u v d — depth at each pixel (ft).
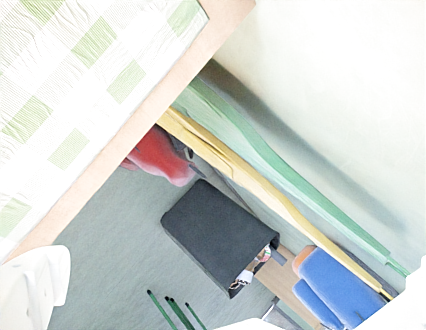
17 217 1.951
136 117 2.150
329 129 3.115
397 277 5.978
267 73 3.071
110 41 1.759
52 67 1.641
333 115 2.849
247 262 10.885
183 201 11.450
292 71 2.732
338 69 2.284
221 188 12.947
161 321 15.751
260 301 24.760
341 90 2.463
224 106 3.413
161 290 14.161
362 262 6.985
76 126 1.893
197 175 11.505
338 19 1.908
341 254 5.204
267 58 2.845
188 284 15.517
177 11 1.920
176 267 13.946
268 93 3.417
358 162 3.254
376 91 2.191
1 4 1.378
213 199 11.404
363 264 6.968
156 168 7.003
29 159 1.815
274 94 3.336
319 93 2.716
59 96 1.739
